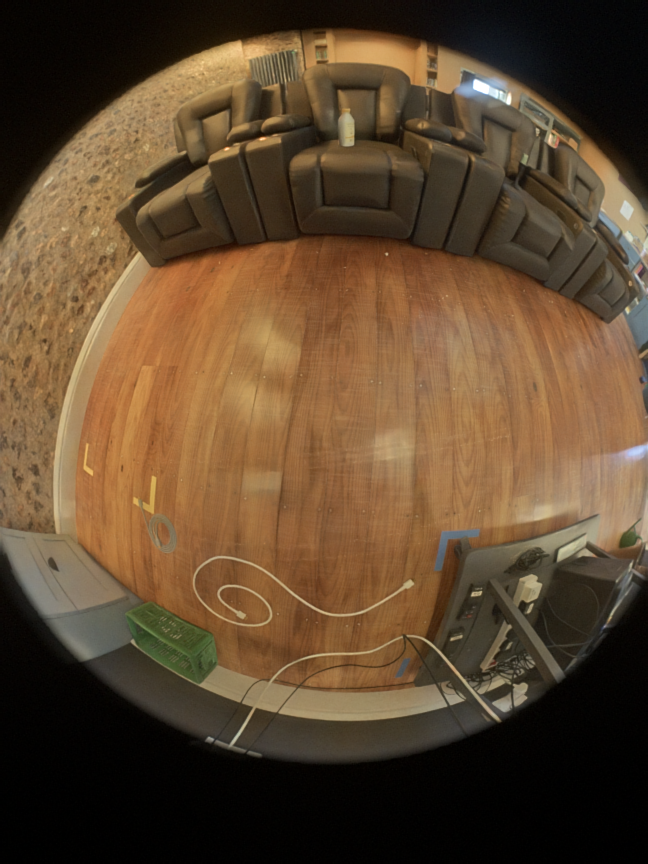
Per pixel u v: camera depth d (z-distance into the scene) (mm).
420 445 587
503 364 655
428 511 525
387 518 528
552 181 341
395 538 508
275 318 753
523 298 765
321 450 598
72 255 402
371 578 471
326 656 369
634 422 467
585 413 558
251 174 549
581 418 554
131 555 474
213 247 974
